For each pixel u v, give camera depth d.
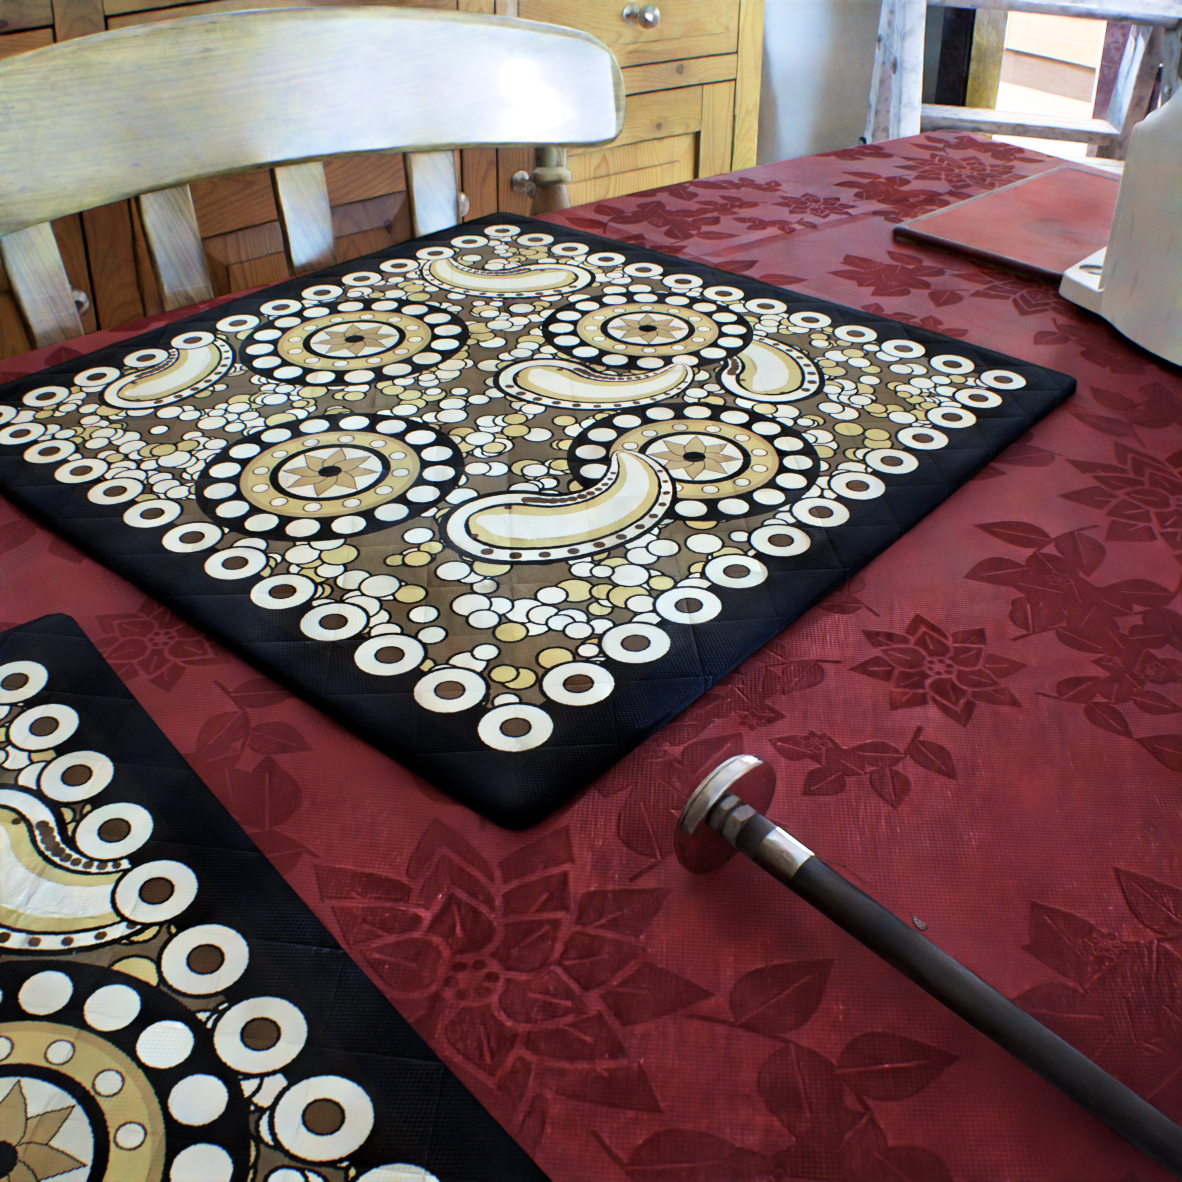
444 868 0.273
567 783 0.289
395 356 0.493
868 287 0.579
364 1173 0.206
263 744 0.306
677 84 1.493
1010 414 0.456
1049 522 0.401
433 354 0.494
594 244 0.608
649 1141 0.217
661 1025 0.239
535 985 0.247
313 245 0.707
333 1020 0.233
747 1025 0.239
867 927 0.242
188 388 0.469
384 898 0.265
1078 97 4.709
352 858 0.275
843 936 0.257
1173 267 0.495
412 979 0.247
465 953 0.253
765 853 0.256
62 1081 0.218
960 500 0.411
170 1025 0.230
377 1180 0.205
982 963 0.251
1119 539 0.393
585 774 0.292
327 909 0.262
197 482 0.407
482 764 0.295
